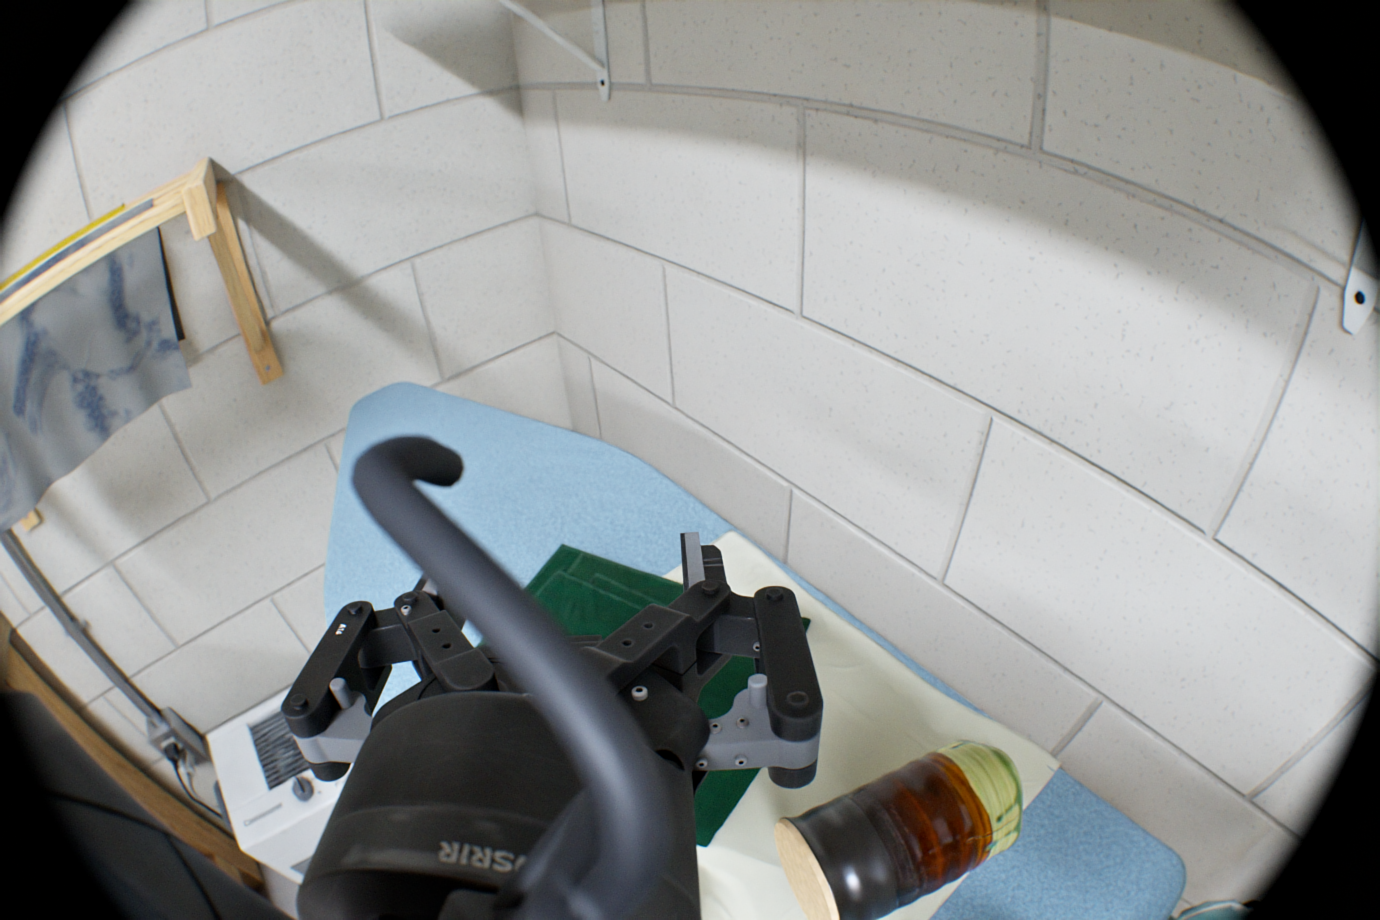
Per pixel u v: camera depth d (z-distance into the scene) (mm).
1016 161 348
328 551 576
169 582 733
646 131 624
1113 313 343
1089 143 300
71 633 596
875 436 579
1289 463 266
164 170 509
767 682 149
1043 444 434
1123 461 381
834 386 593
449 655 154
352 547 577
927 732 405
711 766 142
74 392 353
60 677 613
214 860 835
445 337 900
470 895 64
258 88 541
